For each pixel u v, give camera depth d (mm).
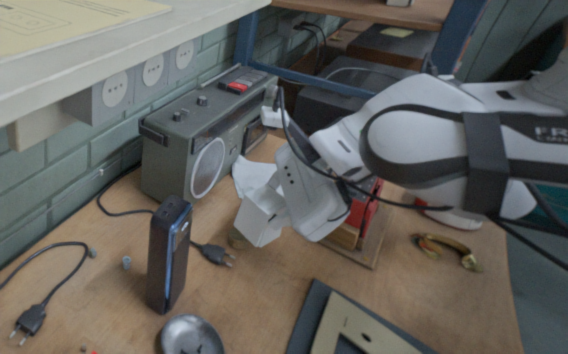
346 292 722
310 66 1755
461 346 682
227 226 836
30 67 309
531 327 1767
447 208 549
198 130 804
